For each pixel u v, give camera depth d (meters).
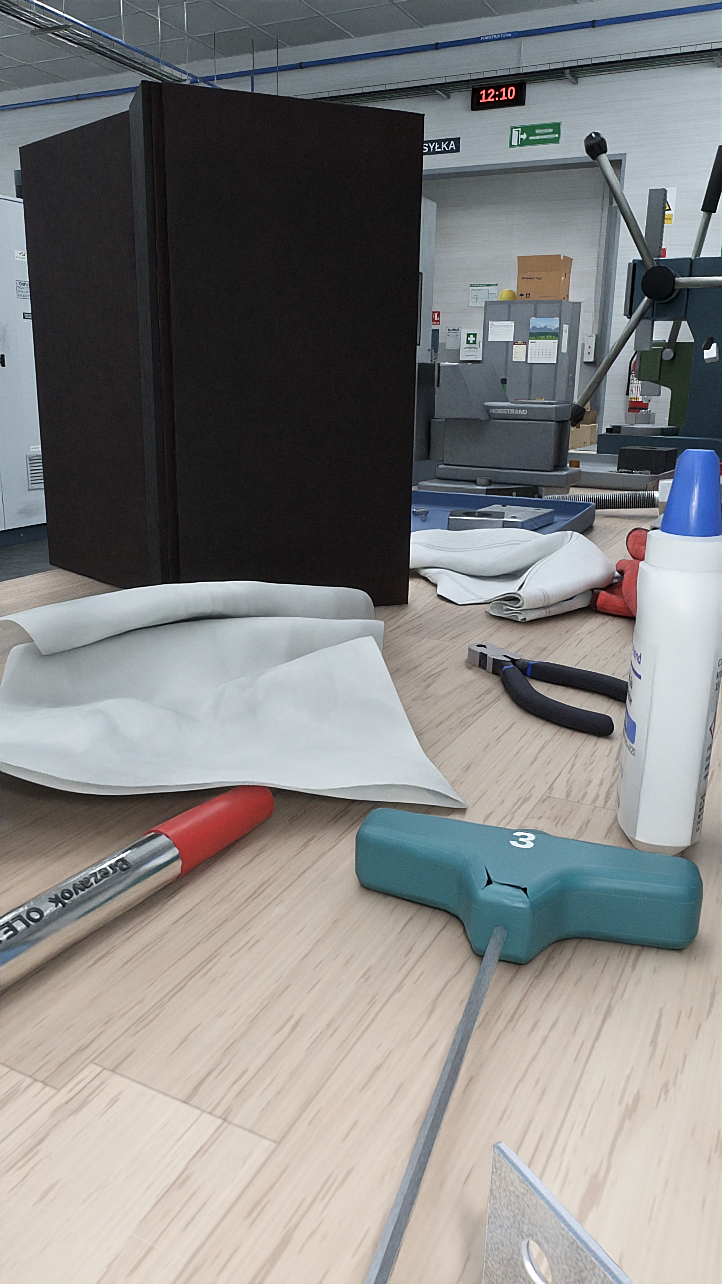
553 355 10.505
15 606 0.556
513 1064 0.194
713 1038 0.202
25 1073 0.188
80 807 0.303
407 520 0.560
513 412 1.051
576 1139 0.175
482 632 0.520
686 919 0.227
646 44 6.593
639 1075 0.191
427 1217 0.158
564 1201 0.162
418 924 0.242
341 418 0.530
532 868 0.231
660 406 7.121
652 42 6.574
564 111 6.934
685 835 0.270
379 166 0.500
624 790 0.278
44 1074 0.188
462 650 0.485
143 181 0.471
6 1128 0.175
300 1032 0.202
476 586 0.614
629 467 1.384
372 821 0.254
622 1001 0.214
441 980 0.220
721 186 1.730
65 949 0.225
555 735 0.372
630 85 6.699
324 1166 0.168
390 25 7.222
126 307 0.541
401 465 0.550
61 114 8.919
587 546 0.603
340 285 0.510
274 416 0.516
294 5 6.872
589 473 1.211
